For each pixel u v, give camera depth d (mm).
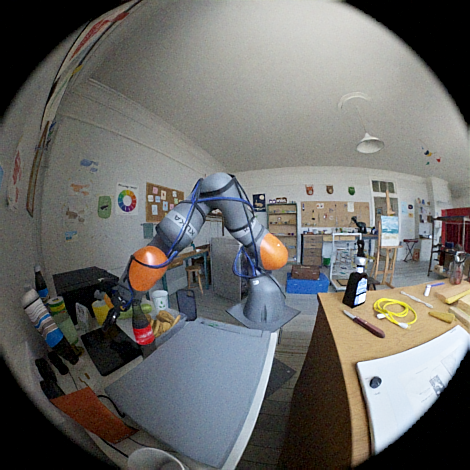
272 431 336
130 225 1668
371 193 3239
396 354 123
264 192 4531
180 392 184
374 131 1500
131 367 261
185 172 2722
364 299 381
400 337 166
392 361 114
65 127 603
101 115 960
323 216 3916
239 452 72
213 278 2404
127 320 490
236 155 3377
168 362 264
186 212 472
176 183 2500
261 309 706
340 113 1429
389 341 178
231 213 557
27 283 197
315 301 1890
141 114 1456
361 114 1226
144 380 192
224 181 493
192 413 137
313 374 356
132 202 1677
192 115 1803
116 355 278
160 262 427
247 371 251
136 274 385
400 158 1887
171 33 391
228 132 2374
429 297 216
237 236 646
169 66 818
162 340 414
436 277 1128
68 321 220
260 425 393
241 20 327
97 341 302
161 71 859
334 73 754
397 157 1917
